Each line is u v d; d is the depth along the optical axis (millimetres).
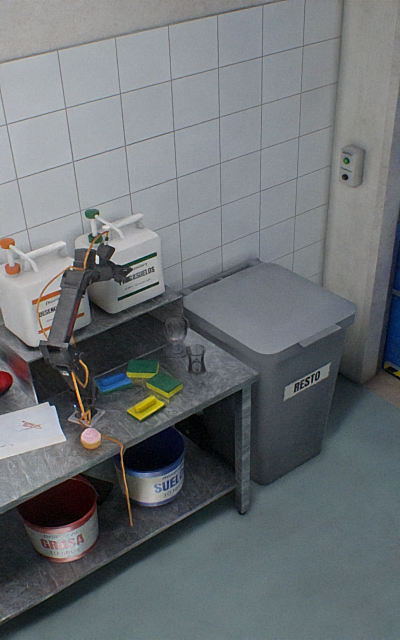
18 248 2654
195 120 2845
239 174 3122
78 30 2391
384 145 3163
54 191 2628
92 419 2616
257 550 3157
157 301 2839
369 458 3558
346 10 3002
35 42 2325
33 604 2744
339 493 3392
